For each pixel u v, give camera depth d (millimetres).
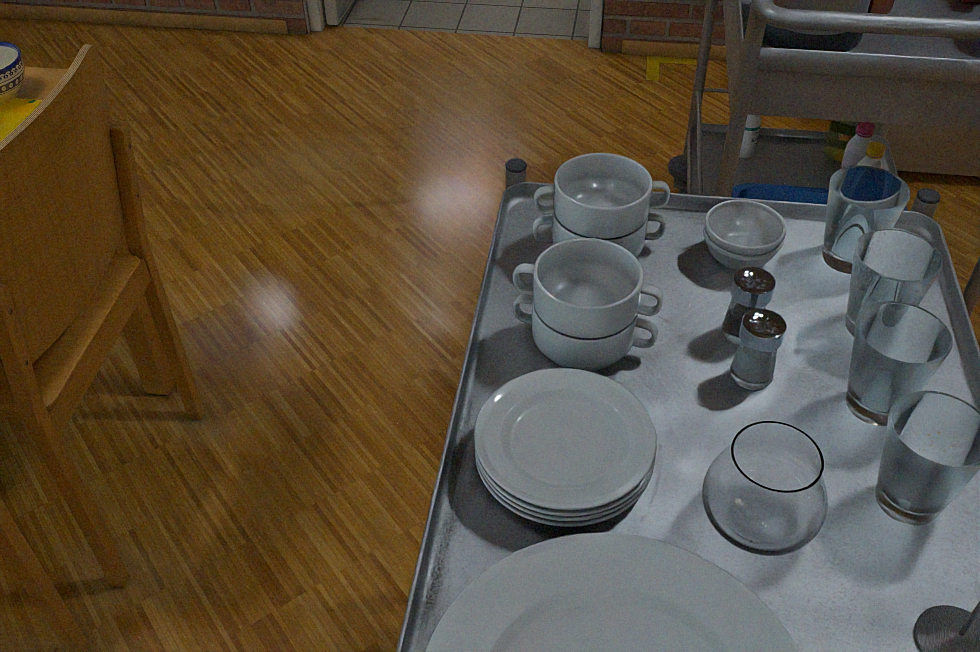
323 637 1664
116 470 1933
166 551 1794
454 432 873
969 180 2619
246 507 1864
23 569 1447
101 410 2050
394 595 1722
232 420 2026
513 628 693
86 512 1575
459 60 3136
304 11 3224
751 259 1001
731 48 1605
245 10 3250
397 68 3103
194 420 2027
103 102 1479
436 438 1984
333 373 2121
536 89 2997
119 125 1529
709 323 981
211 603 1714
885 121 1503
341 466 1934
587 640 690
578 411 857
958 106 1468
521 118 2875
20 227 1272
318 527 1829
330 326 2230
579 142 2777
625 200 1048
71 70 1323
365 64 3124
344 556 1782
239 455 1957
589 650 684
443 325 2228
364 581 1743
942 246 1040
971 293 1571
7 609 1710
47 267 1360
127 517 1850
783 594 756
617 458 817
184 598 1722
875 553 782
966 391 909
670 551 724
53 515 1856
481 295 986
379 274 2363
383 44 3221
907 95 1468
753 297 909
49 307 1396
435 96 2973
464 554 786
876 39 1415
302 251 2431
